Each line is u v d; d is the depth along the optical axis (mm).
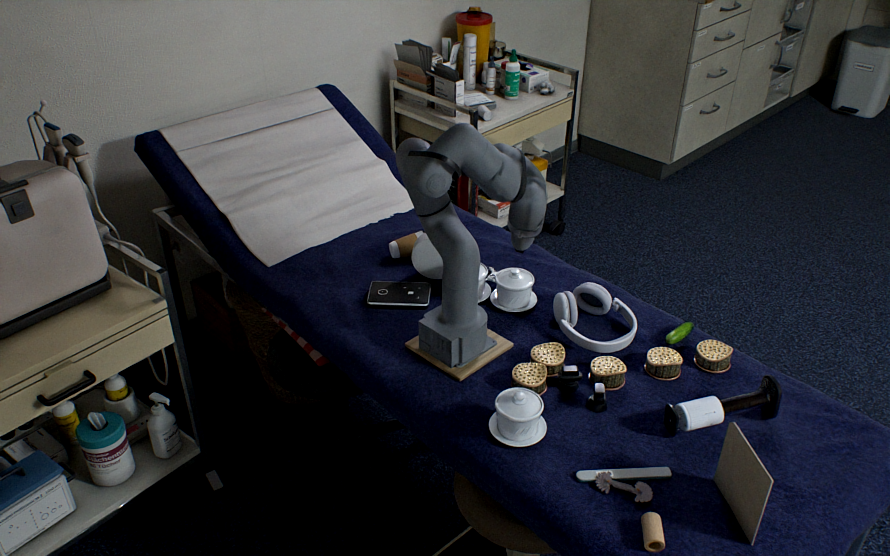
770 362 2844
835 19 4704
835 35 4806
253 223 2236
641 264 3377
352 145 2537
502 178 1600
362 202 2401
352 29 2929
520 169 1646
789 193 3922
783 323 3038
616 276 3299
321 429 2549
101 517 2083
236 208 2243
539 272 2118
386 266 2133
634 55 3845
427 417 1676
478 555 2157
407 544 2185
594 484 1508
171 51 2468
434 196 1572
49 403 1793
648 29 3741
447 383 1745
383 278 2087
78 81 2307
